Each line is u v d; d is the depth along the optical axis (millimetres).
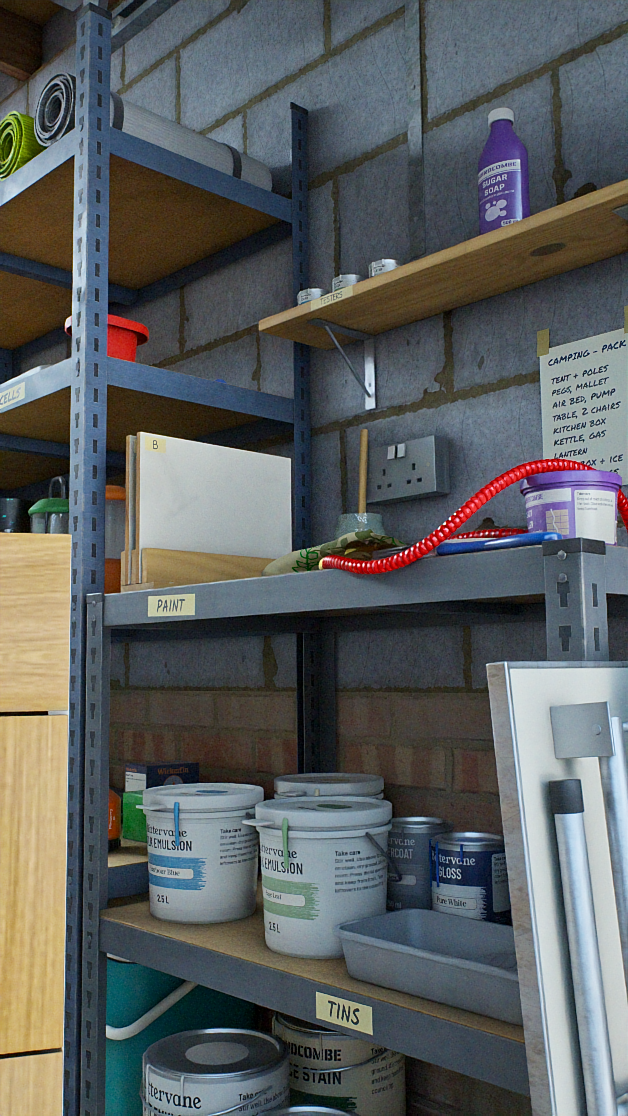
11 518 1826
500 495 1519
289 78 1937
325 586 1120
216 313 2050
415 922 1185
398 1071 1461
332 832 1175
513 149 1415
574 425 1433
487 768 1501
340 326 1671
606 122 1433
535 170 1514
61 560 921
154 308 2210
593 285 1429
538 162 1511
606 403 1399
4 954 871
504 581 950
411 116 1699
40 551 917
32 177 1680
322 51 1875
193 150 1778
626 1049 794
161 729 2086
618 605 1357
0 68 2680
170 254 2056
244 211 1868
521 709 780
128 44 2362
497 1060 919
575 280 1451
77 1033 1411
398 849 1372
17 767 891
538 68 1523
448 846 1236
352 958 1088
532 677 797
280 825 1197
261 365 1937
